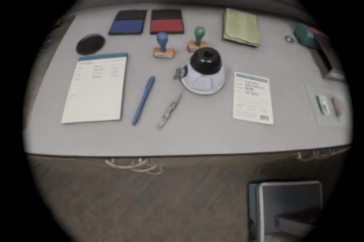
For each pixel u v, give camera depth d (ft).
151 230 3.224
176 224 3.314
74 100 1.097
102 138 1.032
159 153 1.022
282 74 1.379
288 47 1.552
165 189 3.596
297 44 1.597
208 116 1.152
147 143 1.042
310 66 1.471
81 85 1.152
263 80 1.320
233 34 1.424
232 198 3.610
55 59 1.285
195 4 1.731
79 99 1.103
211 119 1.144
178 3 1.718
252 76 1.327
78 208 3.245
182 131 1.092
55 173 3.493
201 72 1.049
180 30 1.457
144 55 1.345
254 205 3.191
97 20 1.527
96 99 1.112
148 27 1.502
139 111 1.101
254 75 1.342
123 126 1.077
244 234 3.296
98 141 1.022
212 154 1.043
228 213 3.471
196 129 1.106
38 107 1.083
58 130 1.027
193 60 1.049
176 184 3.657
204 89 1.158
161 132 1.079
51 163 2.252
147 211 3.378
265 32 1.616
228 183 3.743
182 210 3.441
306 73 1.421
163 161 1.908
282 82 1.340
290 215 2.855
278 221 2.679
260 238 2.699
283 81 1.346
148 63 1.311
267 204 2.933
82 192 3.400
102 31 1.452
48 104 1.100
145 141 1.047
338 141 1.150
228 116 1.164
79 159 1.623
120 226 3.198
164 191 3.577
